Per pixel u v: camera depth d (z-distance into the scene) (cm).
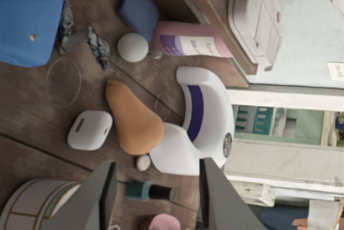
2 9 43.5
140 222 79.3
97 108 66.7
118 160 72.3
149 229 77.4
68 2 58.6
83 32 61.0
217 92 91.0
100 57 57.8
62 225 13.0
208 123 91.3
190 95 92.0
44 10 46.6
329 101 111.1
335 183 210.3
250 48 64.2
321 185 211.3
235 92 114.4
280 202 294.4
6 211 51.5
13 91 52.4
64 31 56.3
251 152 223.2
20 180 53.9
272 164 218.9
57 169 59.6
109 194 16.2
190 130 91.2
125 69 72.9
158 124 70.8
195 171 82.9
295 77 105.8
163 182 86.2
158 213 85.0
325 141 234.0
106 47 59.4
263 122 331.2
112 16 69.0
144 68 78.1
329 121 238.1
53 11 48.2
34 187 53.5
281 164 218.0
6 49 43.5
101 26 66.7
